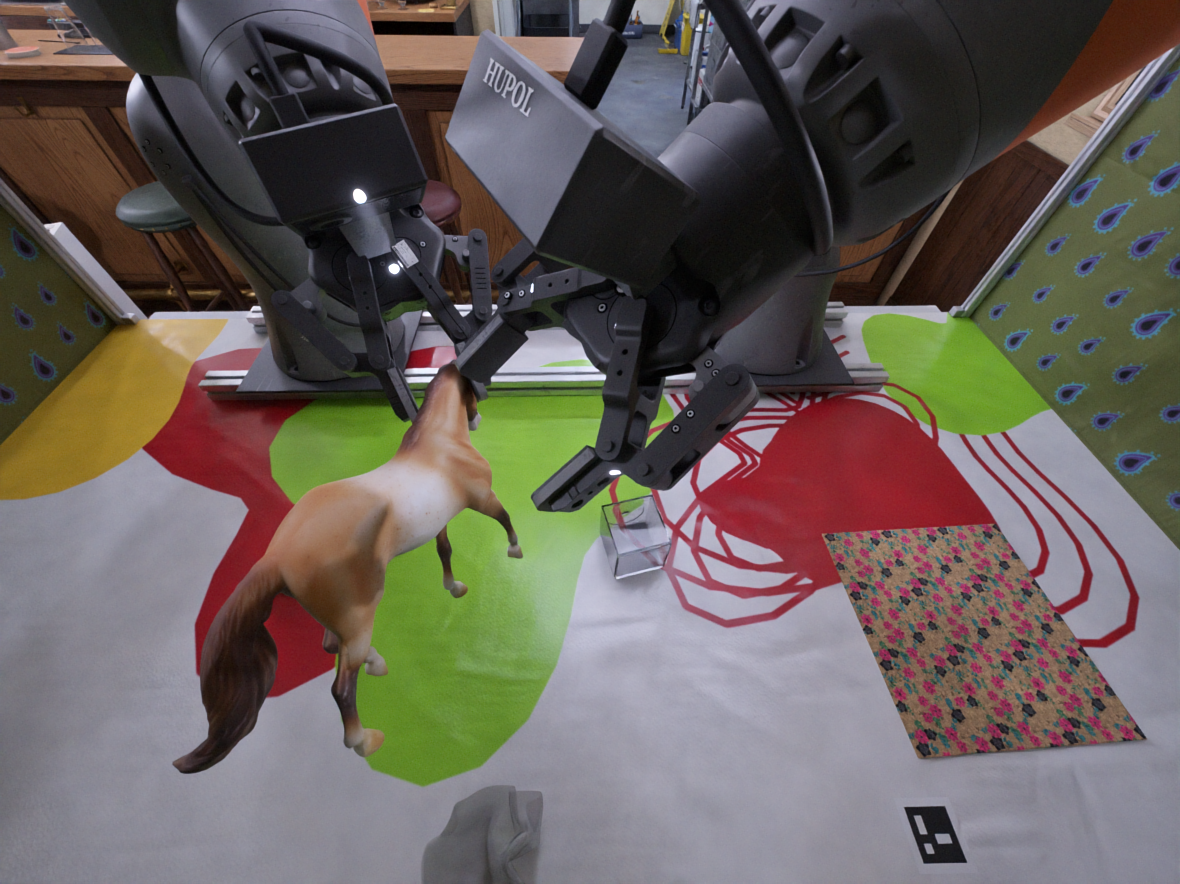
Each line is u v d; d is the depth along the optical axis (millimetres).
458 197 1741
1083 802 502
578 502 207
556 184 111
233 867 462
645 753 525
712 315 181
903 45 133
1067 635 609
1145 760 527
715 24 3527
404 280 283
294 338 779
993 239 1820
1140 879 464
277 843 473
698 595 639
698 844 476
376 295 276
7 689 558
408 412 281
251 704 191
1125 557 683
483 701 555
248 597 183
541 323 243
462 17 2807
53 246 857
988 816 494
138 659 580
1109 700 562
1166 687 574
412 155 204
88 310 935
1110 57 140
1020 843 480
